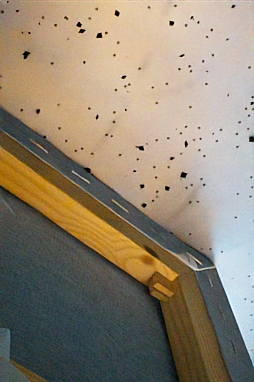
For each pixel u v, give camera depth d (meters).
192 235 0.383
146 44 0.329
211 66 0.338
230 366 0.305
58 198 0.317
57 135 0.346
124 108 0.343
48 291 0.279
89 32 0.323
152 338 0.315
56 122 0.343
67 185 0.325
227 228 0.383
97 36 0.323
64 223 0.324
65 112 0.341
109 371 0.269
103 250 0.333
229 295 0.405
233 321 0.349
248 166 0.366
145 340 0.309
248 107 0.350
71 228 0.325
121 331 0.299
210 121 0.351
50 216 0.321
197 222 0.379
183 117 0.349
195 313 0.324
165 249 0.354
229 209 0.377
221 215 0.379
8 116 0.332
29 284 0.273
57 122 0.343
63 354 0.254
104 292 0.314
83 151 0.352
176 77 0.338
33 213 0.321
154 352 0.307
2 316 0.244
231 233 0.385
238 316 0.413
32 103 0.337
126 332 0.302
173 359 0.315
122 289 0.330
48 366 0.242
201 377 0.287
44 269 0.290
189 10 0.324
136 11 0.321
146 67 0.334
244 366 0.317
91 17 0.320
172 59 0.334
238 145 0.360
